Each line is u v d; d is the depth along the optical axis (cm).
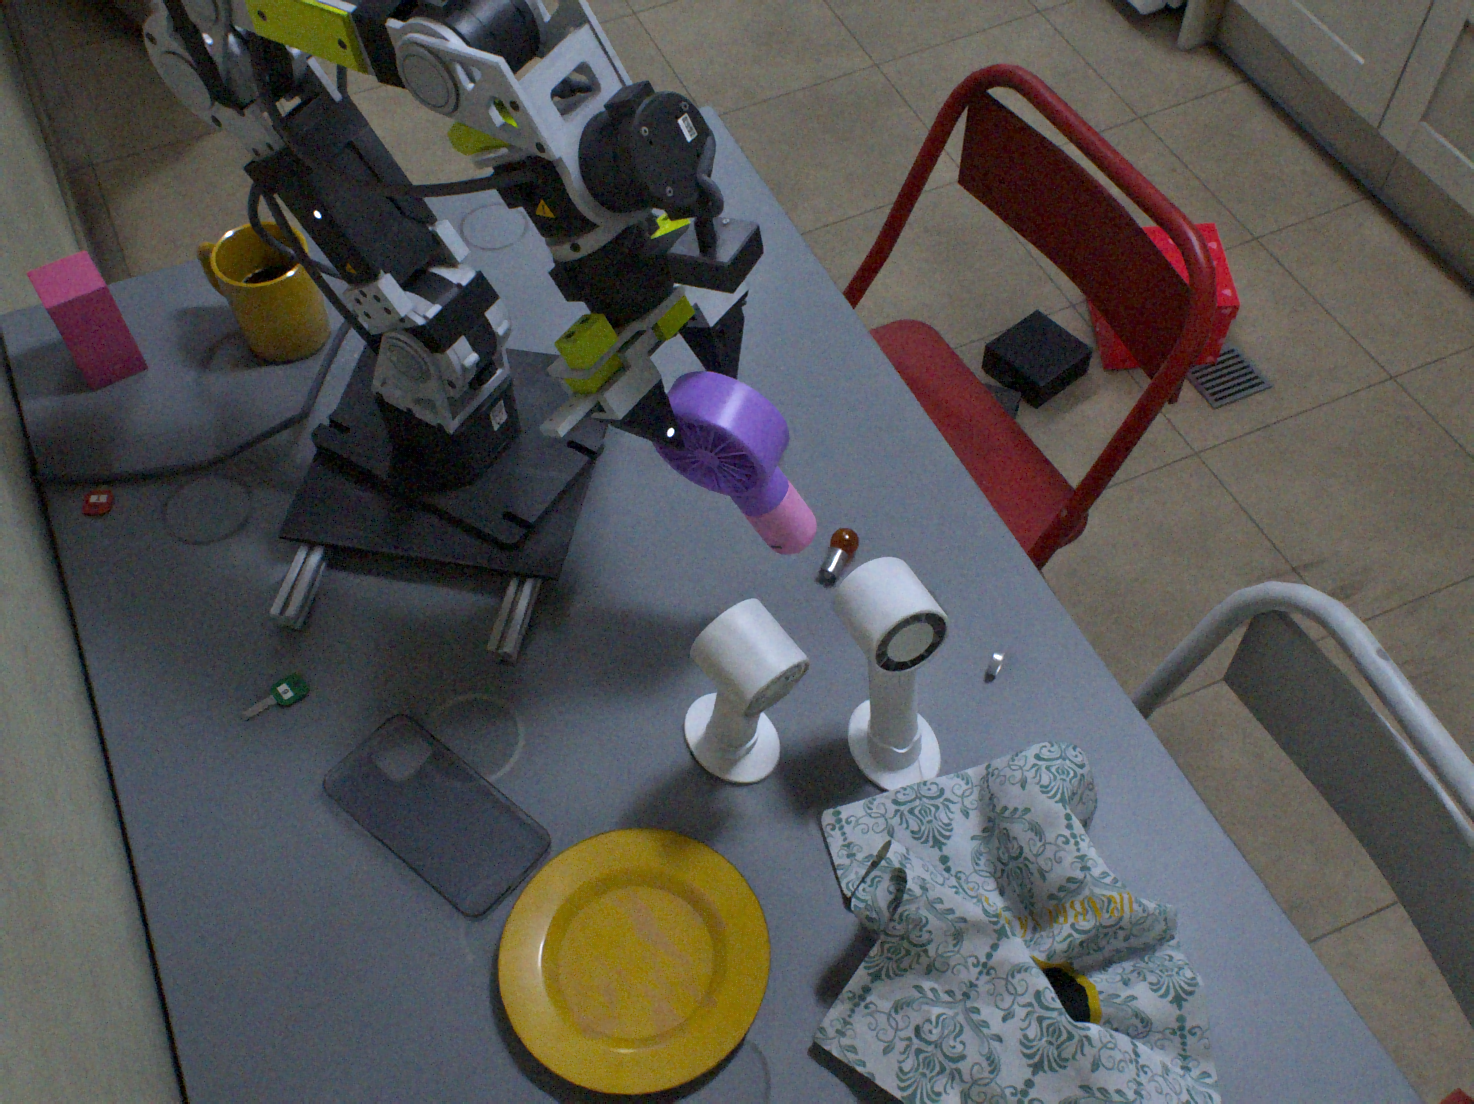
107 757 113.6
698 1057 96.2
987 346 225.1
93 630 117.9
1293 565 207.2
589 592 118.9
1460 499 213.0
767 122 263.6
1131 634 201.4
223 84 96.9
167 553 122.0
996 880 103.9
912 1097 93.5
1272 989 99.7
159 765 111.0
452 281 109.0
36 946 79.7
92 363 130.2
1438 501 212.9
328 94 102.9
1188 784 108.2
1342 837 184.3
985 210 249.4
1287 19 244.1
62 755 100.3
